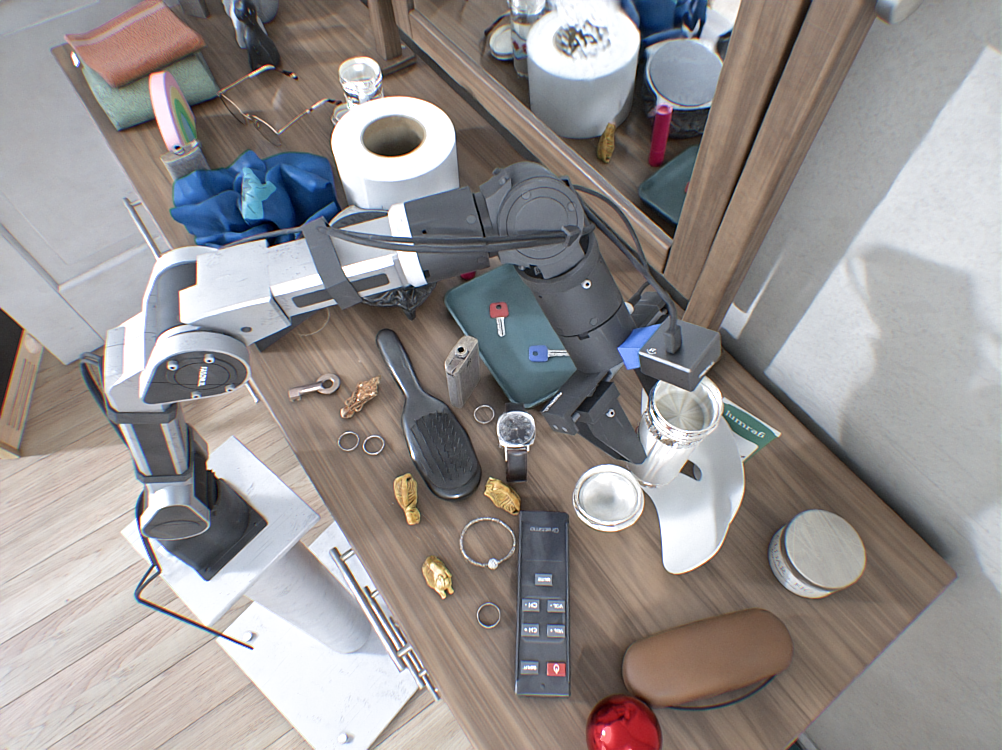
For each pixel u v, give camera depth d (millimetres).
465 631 632
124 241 1624
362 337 800
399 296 775
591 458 724
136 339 479
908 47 469
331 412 748
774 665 586
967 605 712
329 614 1126
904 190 527
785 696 607
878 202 552
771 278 702
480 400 759
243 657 1397
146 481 598
